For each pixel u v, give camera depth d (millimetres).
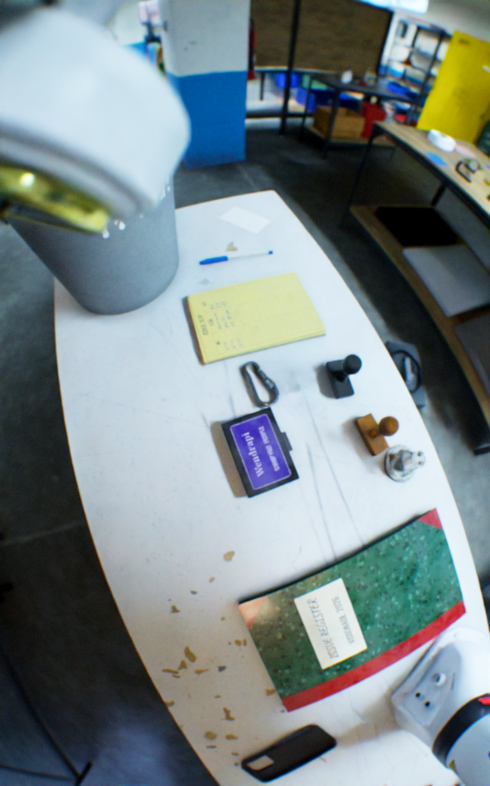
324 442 424
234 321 476
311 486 403
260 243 551
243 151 2071
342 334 483
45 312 1582
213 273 522
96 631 1028
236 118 1731
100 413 433
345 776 217
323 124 1959
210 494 398
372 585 336
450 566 338
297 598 333
